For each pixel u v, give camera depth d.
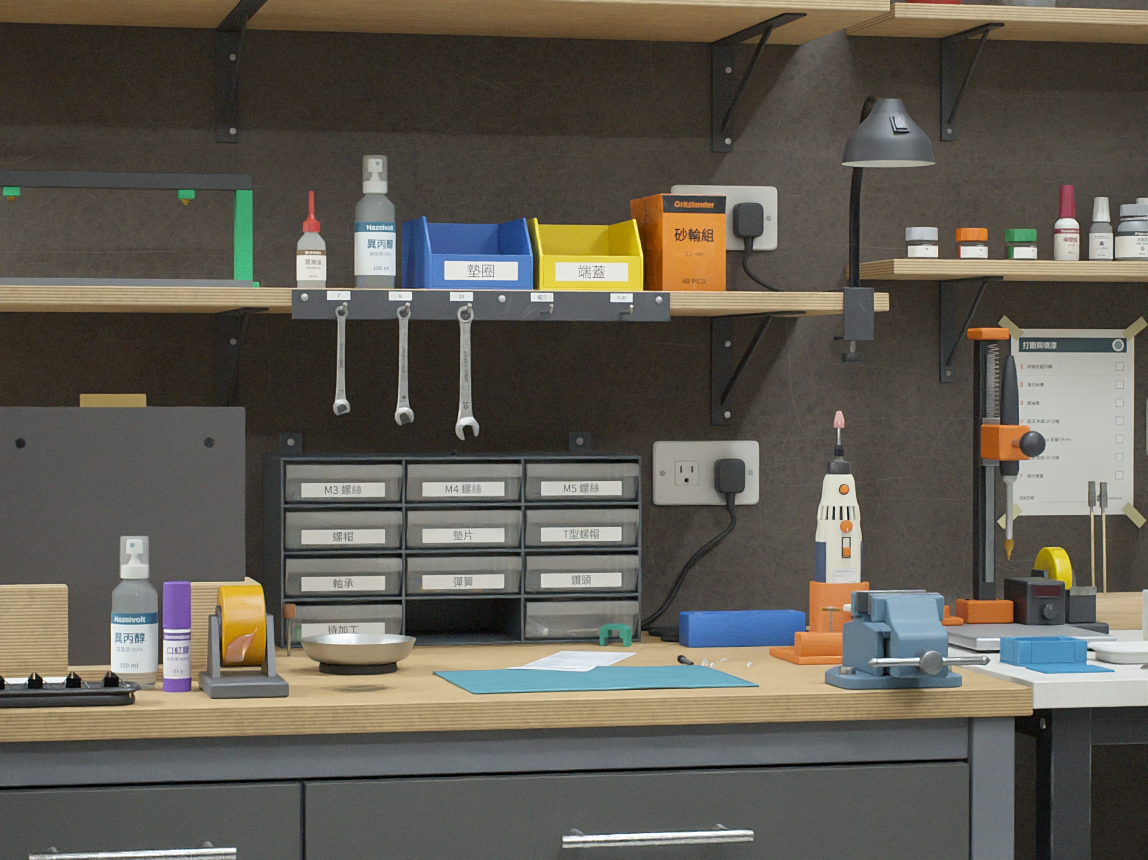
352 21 3.000
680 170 3.179
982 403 3.055
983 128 3.256
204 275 3.065
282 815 2.443
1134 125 3.296
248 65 3.072
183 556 2.654
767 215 3.195
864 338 2.909
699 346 3.187
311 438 3.094
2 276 3.019
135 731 2.402
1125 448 3.299
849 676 2.564
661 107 3.173
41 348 3.029
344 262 3.098
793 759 2.553
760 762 2.546
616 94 3.161
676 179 3.178
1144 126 3.299
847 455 3.228
